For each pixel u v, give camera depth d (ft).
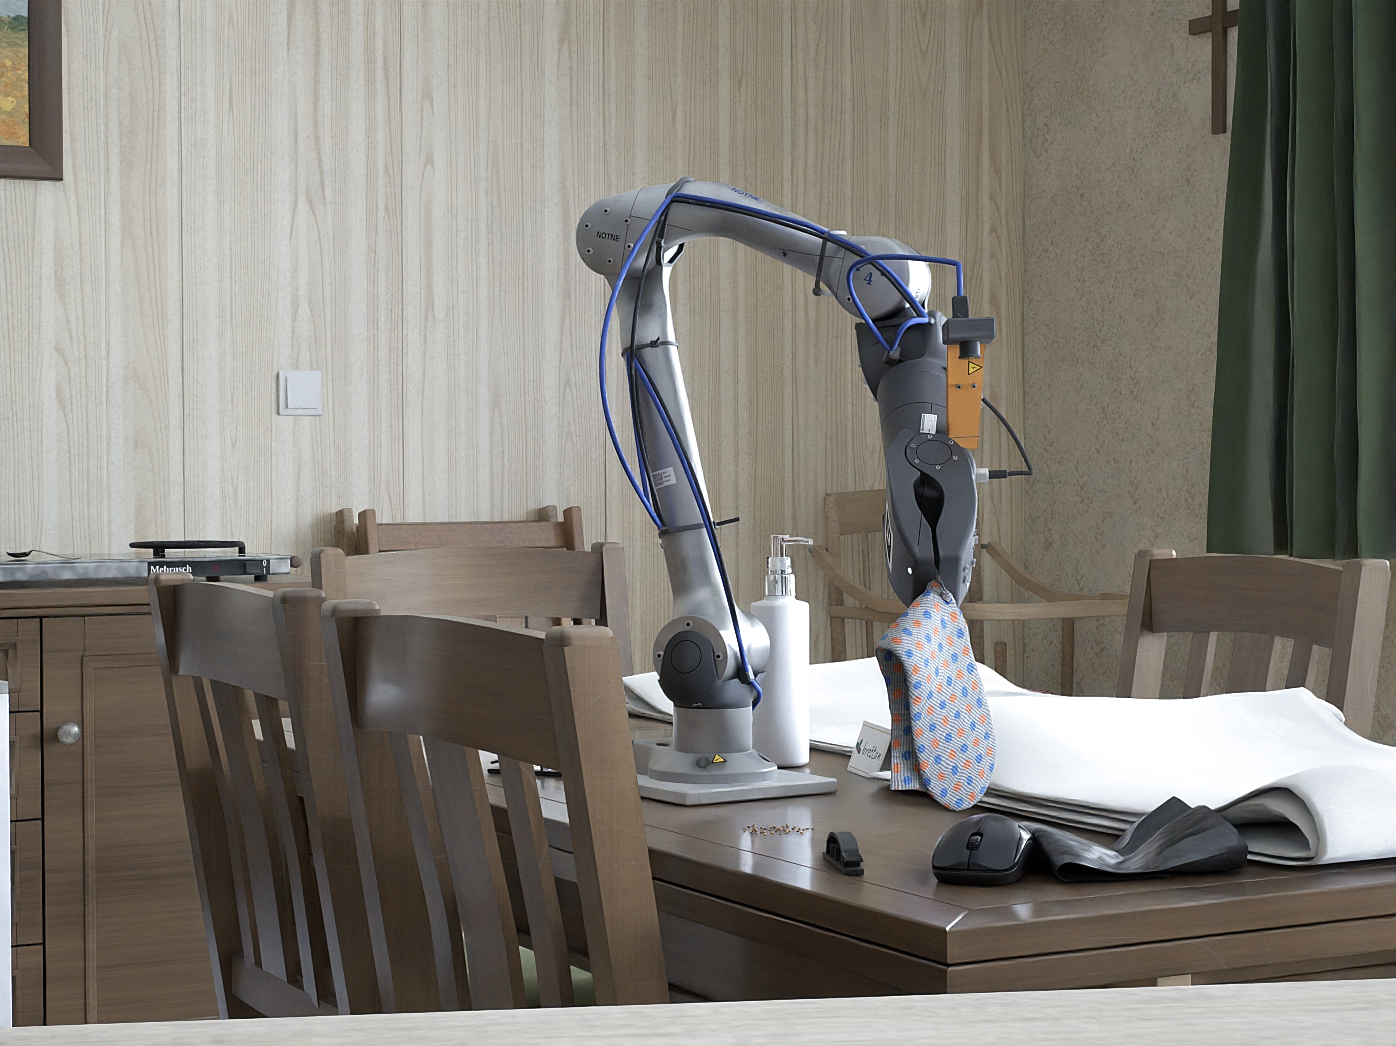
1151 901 5.423
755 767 7.120
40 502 14.647
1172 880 5.689
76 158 14.703
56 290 14.665
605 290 16.271
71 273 14.703
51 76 14.527
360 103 15.489
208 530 15.106
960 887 5.607
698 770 7.075
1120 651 16.891
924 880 5.701
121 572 13.551
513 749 5.780
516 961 6.076
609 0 16.243
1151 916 5.360
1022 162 17.725
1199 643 9.783
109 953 13.487
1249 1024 2.716
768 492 16.848
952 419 6.598
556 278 16.112
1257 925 5.492
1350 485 14.152
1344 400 14.086
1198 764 7.075
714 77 16.601
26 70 14.496
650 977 5.627
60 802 13.325
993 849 5.642
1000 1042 2.637
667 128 16.451
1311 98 14.206
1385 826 5.801
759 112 16.760
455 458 15.821
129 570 13.570
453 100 15.767
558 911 5.875
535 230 16.038
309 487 15.389
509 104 15.940
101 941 13.466
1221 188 15.958
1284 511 14.721
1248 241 14.852
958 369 6.530
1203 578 9.765
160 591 8.227
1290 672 9.284
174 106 14.961
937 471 6.523
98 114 14.756
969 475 6.511
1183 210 16.274
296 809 7.508
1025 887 5.604
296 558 14.220
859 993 5.838
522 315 16.009
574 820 5.608
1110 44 16.885
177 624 8.179
